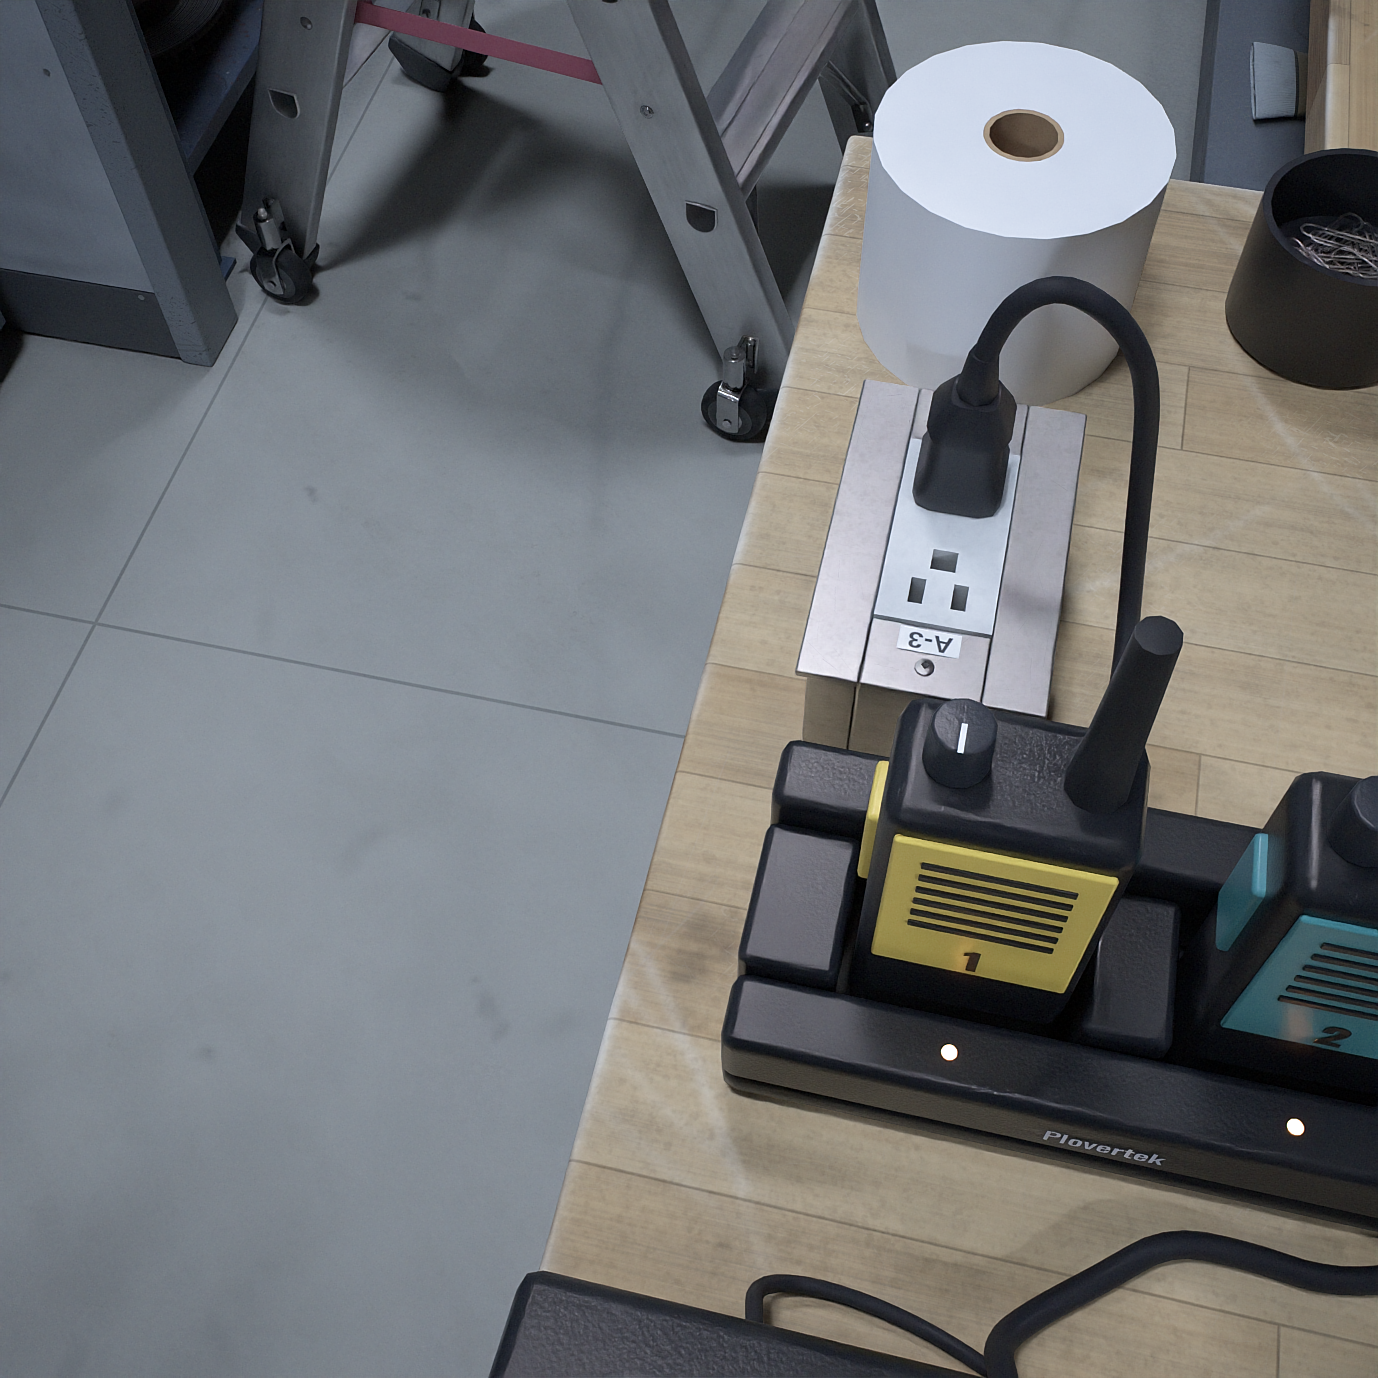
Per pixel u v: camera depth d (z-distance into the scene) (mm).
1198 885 405
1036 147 537
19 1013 1458
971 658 451
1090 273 514
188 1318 1312
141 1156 1385
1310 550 527
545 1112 1400
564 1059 1425
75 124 1610
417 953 1483
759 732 493
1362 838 316
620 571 1717
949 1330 398
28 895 1522
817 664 451
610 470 1794
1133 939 406
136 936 1497
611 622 1681
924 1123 416
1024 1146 412
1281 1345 395
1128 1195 416
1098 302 412
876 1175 419
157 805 1572
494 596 1702
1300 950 336
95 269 1792
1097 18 2220
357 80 2174
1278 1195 397
